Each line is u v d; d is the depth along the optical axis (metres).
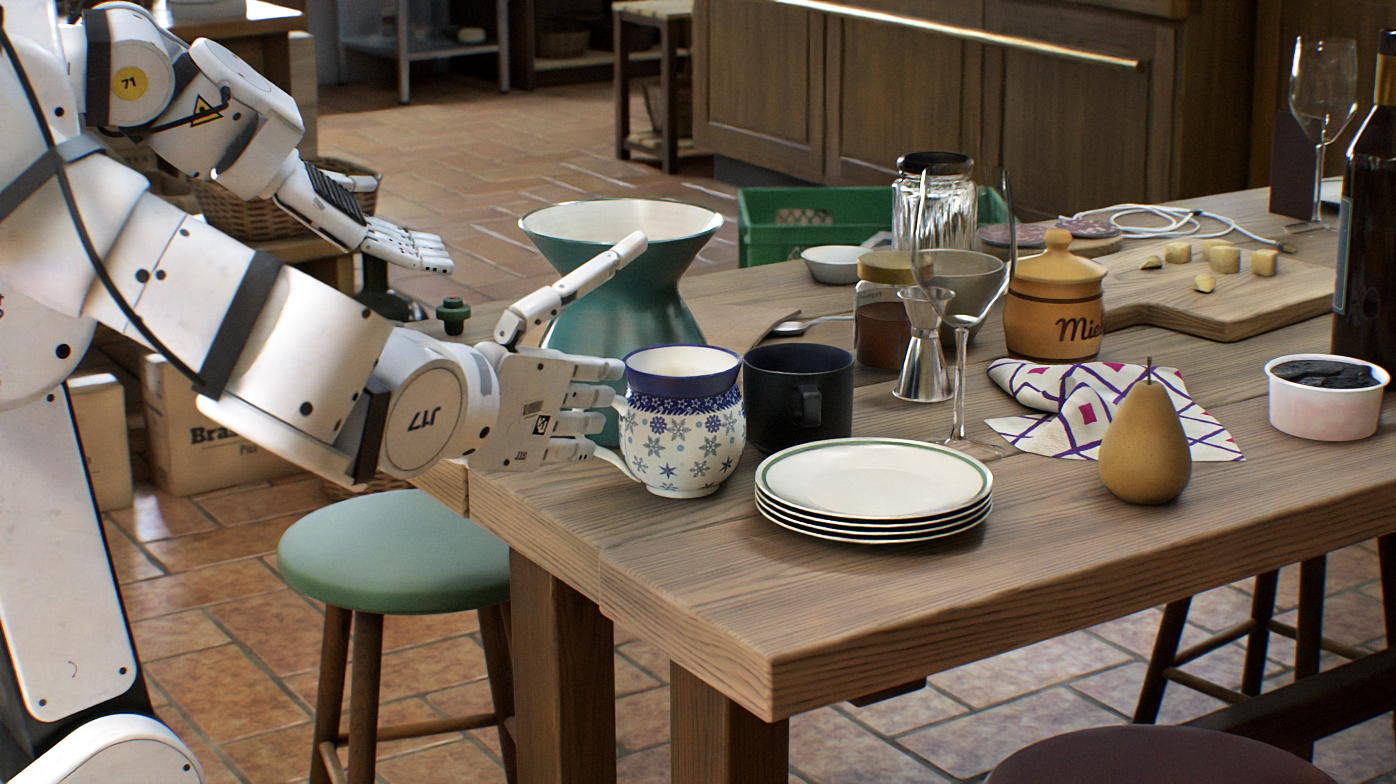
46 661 1.580
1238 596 3.286
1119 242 2.225
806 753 2.796
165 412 3.684
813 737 2.841
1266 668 3.027
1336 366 1.691
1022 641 1.372
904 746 2.813
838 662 1.290
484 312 2.006
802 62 5.768
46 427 1.536
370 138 7.062
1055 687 2.985
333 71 8.178
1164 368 1.755
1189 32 4.543
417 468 1.257
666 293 1.614
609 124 7.258
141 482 3.813
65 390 1.546
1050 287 1.778
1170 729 1.834
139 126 1.745
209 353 1.148
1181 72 4.569
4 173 1.106
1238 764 1.767
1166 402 1.485
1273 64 4.588
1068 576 1.381
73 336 1.476
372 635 2.211
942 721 2.887
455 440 1.287
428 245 1.901
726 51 6.076
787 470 1.495
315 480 3.825
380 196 6.168
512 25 7.938
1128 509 1.492
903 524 1.391
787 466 1.501
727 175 6.279
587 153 6.770
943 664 1.338
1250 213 2.414
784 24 5.809
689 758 1.610
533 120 7.344
